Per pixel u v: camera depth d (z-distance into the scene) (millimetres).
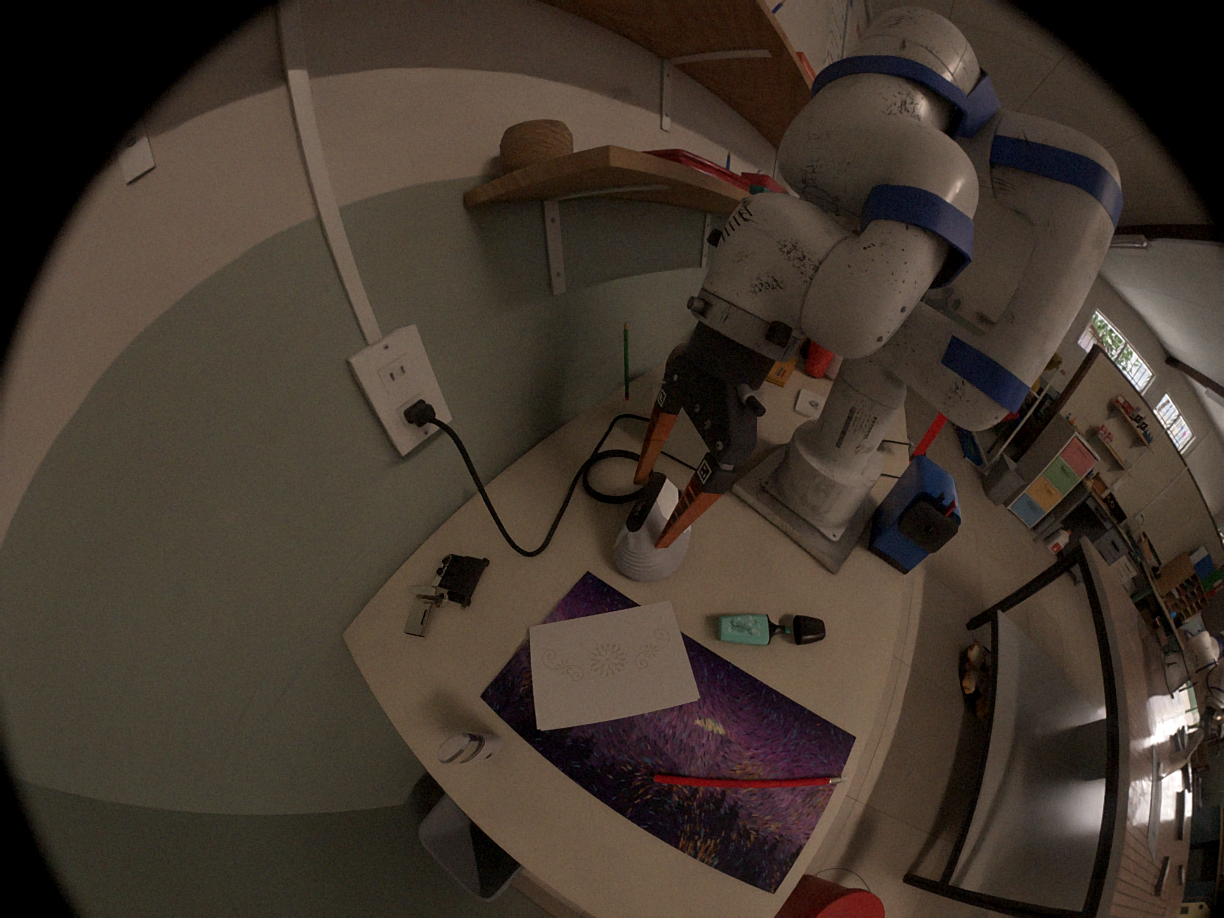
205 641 120
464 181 139
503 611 320
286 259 72
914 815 670
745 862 191
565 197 208
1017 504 1479
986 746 598
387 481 294
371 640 291
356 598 314
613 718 265
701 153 280
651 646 295
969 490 1645
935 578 1217
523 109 98
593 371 500
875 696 268
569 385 474
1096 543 855
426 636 300
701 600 331
